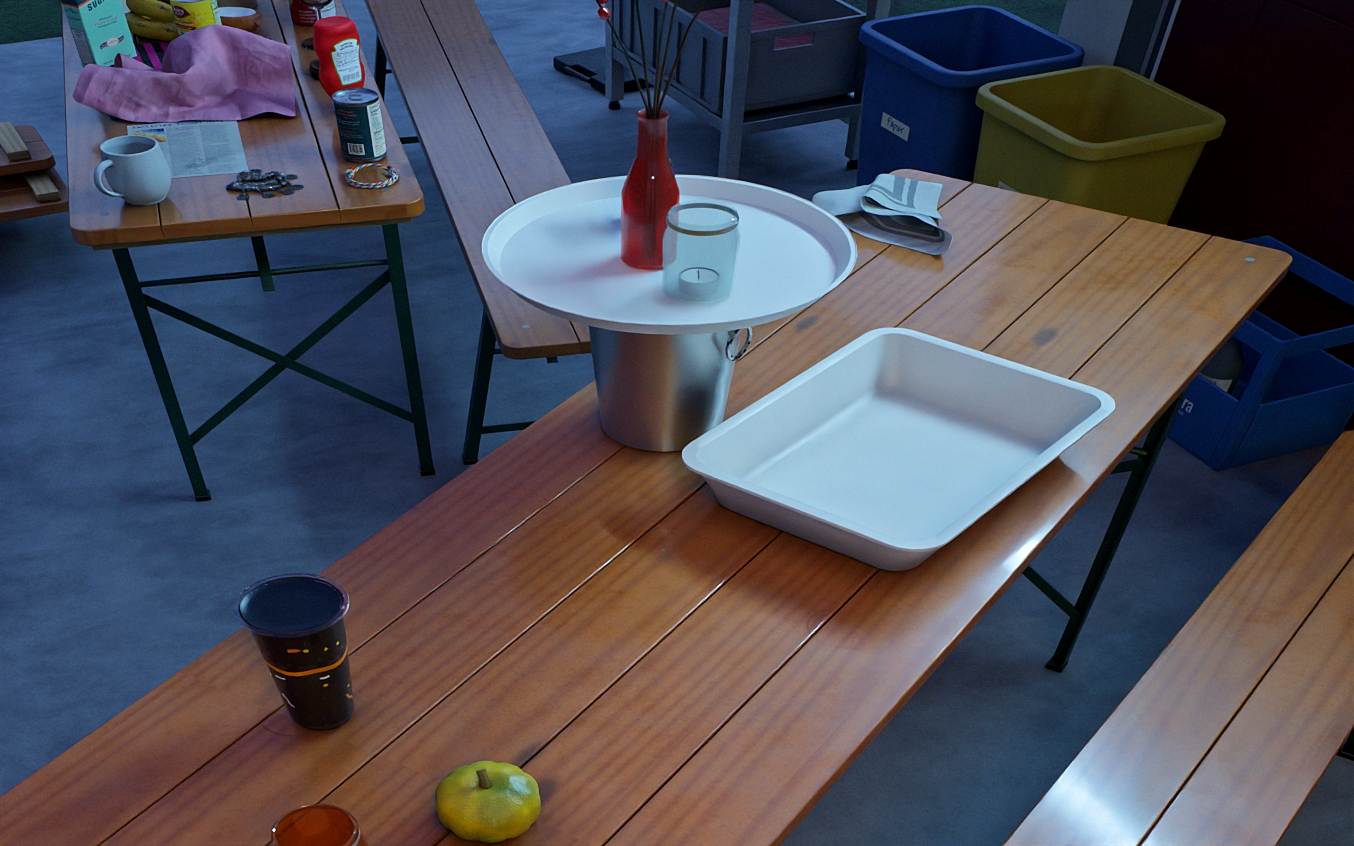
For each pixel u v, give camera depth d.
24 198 3.328
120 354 3.159
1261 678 1.789
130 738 1.315
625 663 1.386
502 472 1.606
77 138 2.222
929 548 1.399
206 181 2.118
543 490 1.583
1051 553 2.672
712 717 1.335
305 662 1.216
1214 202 3.008
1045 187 2.849
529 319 2.396
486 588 1.465
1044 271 1.930
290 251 3.490
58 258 3.465
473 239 2.593
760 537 1.524
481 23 3.335
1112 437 1.656
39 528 2.722
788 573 1.482
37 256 3.472
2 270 3.423
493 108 2.998
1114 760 1.688
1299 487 2.067
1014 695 2.406
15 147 3.325
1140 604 2.570
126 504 2.775
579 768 1.289
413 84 3.085
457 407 3.013
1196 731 1.722
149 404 3.020
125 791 1.269
